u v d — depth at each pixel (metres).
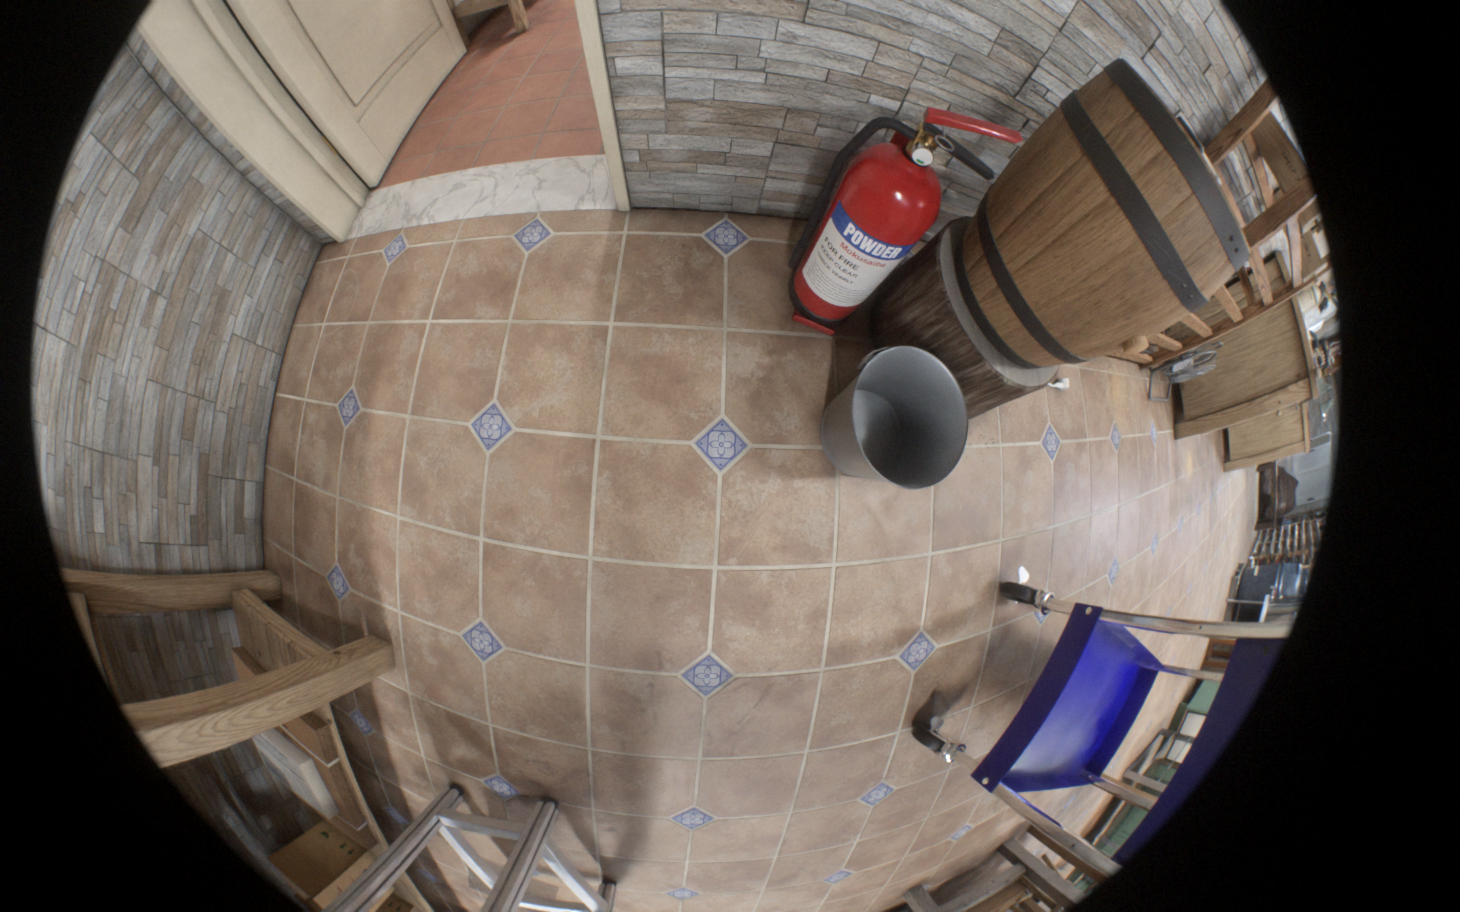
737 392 0.695
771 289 0.753
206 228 0.340
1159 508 0.574
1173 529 0.537
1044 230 0.278
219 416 0.457
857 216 0.440
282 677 0.228
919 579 0.594
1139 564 0.529
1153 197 0.126
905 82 0.408
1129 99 0.104
